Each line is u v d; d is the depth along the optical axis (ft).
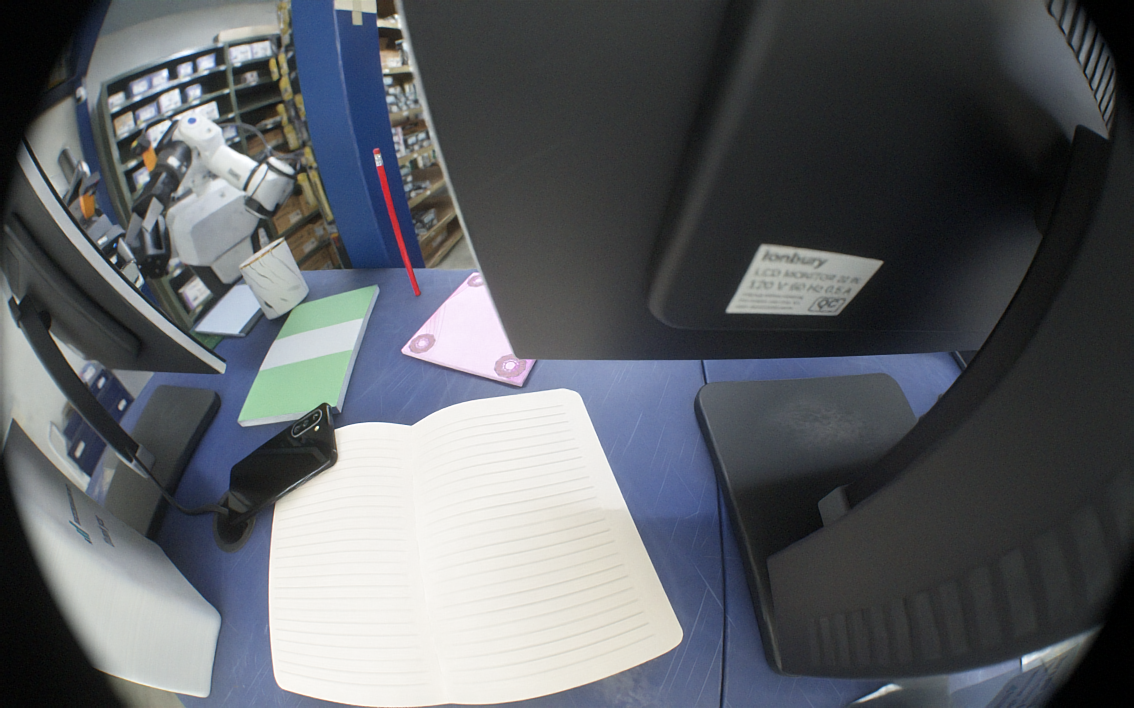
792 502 0.594
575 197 0.321
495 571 0.506
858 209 0.234
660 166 0.286
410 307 1.228
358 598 0.418
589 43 0.189
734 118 0.188
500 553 0.536
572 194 0.318
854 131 0.172
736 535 0.584
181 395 0.729
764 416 0.776
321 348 0.994
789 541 0.528
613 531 0.610
